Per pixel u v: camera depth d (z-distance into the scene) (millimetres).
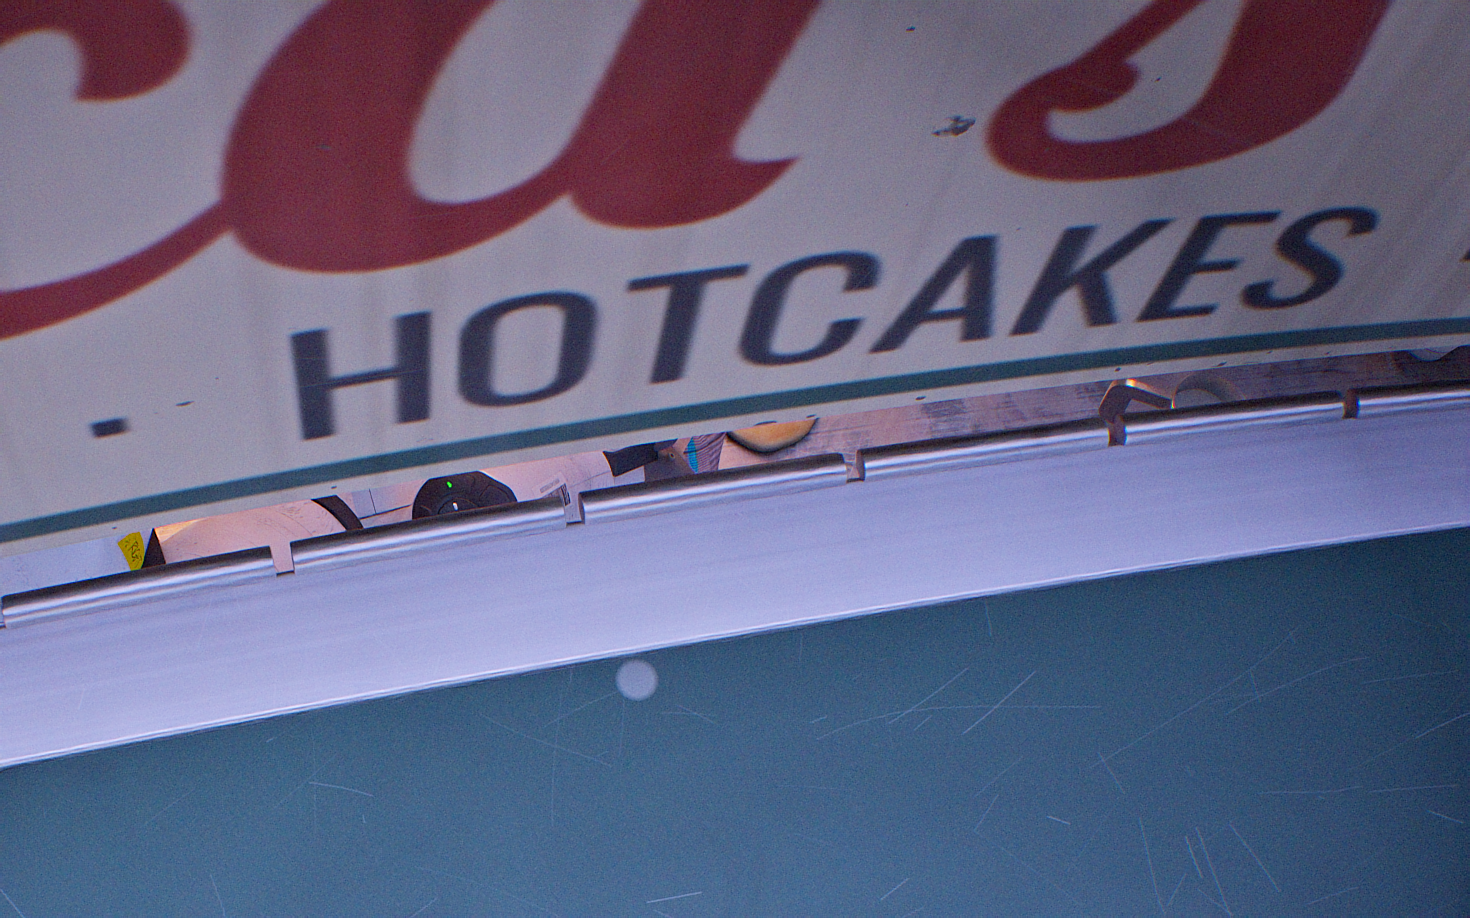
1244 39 406
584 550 629
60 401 489
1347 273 529
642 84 401
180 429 517
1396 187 480
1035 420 1835
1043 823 624
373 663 624
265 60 372
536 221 449
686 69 398
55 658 623
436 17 368
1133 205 479
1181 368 581
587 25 378
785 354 536
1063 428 630
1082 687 630
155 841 620
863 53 400
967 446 629
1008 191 465
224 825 621
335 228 437
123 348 471
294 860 620
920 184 457
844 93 415
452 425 545
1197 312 544
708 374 540
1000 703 629
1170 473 636
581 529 630
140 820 621
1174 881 622
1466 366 1854
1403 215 496
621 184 439
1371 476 637
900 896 621
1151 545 633
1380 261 523
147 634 624
